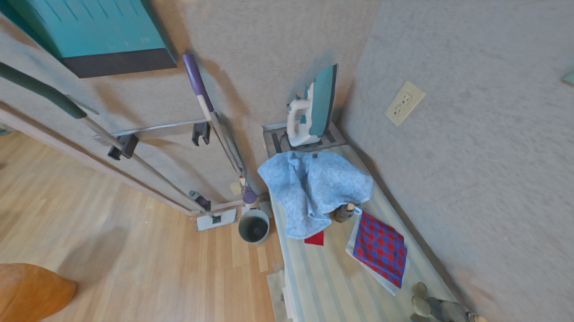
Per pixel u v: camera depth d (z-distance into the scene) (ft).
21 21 0.978
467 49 0.963
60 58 1.143
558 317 0.833
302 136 1.953
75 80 1.367
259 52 1.537
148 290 3.415
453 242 1.261
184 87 1.631
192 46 1.373
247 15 1.295
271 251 3.829
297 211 1.326
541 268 0.855
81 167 5.416
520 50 0.782
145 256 3.799
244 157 2.854
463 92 1.021
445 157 1.195
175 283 3.481
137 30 1.141
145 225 4.232
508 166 0.897
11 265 2.677
